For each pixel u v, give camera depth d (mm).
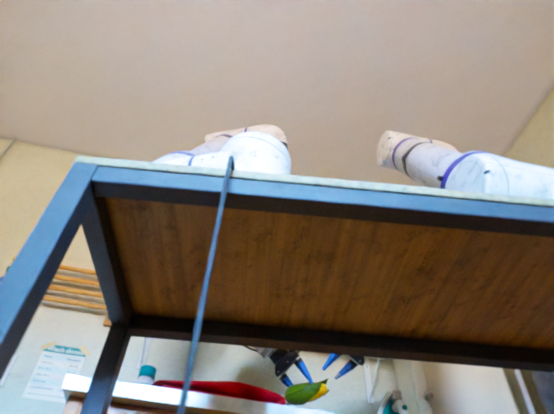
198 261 746
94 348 1665
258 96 2124
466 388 1699
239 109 2176
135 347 1701
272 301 811
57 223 530
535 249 685
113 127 2285
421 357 855
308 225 675
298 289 783
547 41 1881
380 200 607
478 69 1978
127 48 1996
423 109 2125
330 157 2342
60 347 1641
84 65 2062
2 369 423
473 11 1815
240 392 1117
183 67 2043
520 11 1805
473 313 805
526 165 861
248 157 847
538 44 1891
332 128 2222
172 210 669
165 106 2186
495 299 774
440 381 1698
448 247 692
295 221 671
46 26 1947
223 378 1686
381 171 2387
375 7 1824
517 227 612
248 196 599
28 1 1878
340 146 2292
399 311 812
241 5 1845
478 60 1951
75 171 601
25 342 1628
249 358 1766
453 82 2026
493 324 825
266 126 1462
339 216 615
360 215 612
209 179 612
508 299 772
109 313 807
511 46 1902
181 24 1911
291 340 843
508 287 750
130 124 2267
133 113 2223
